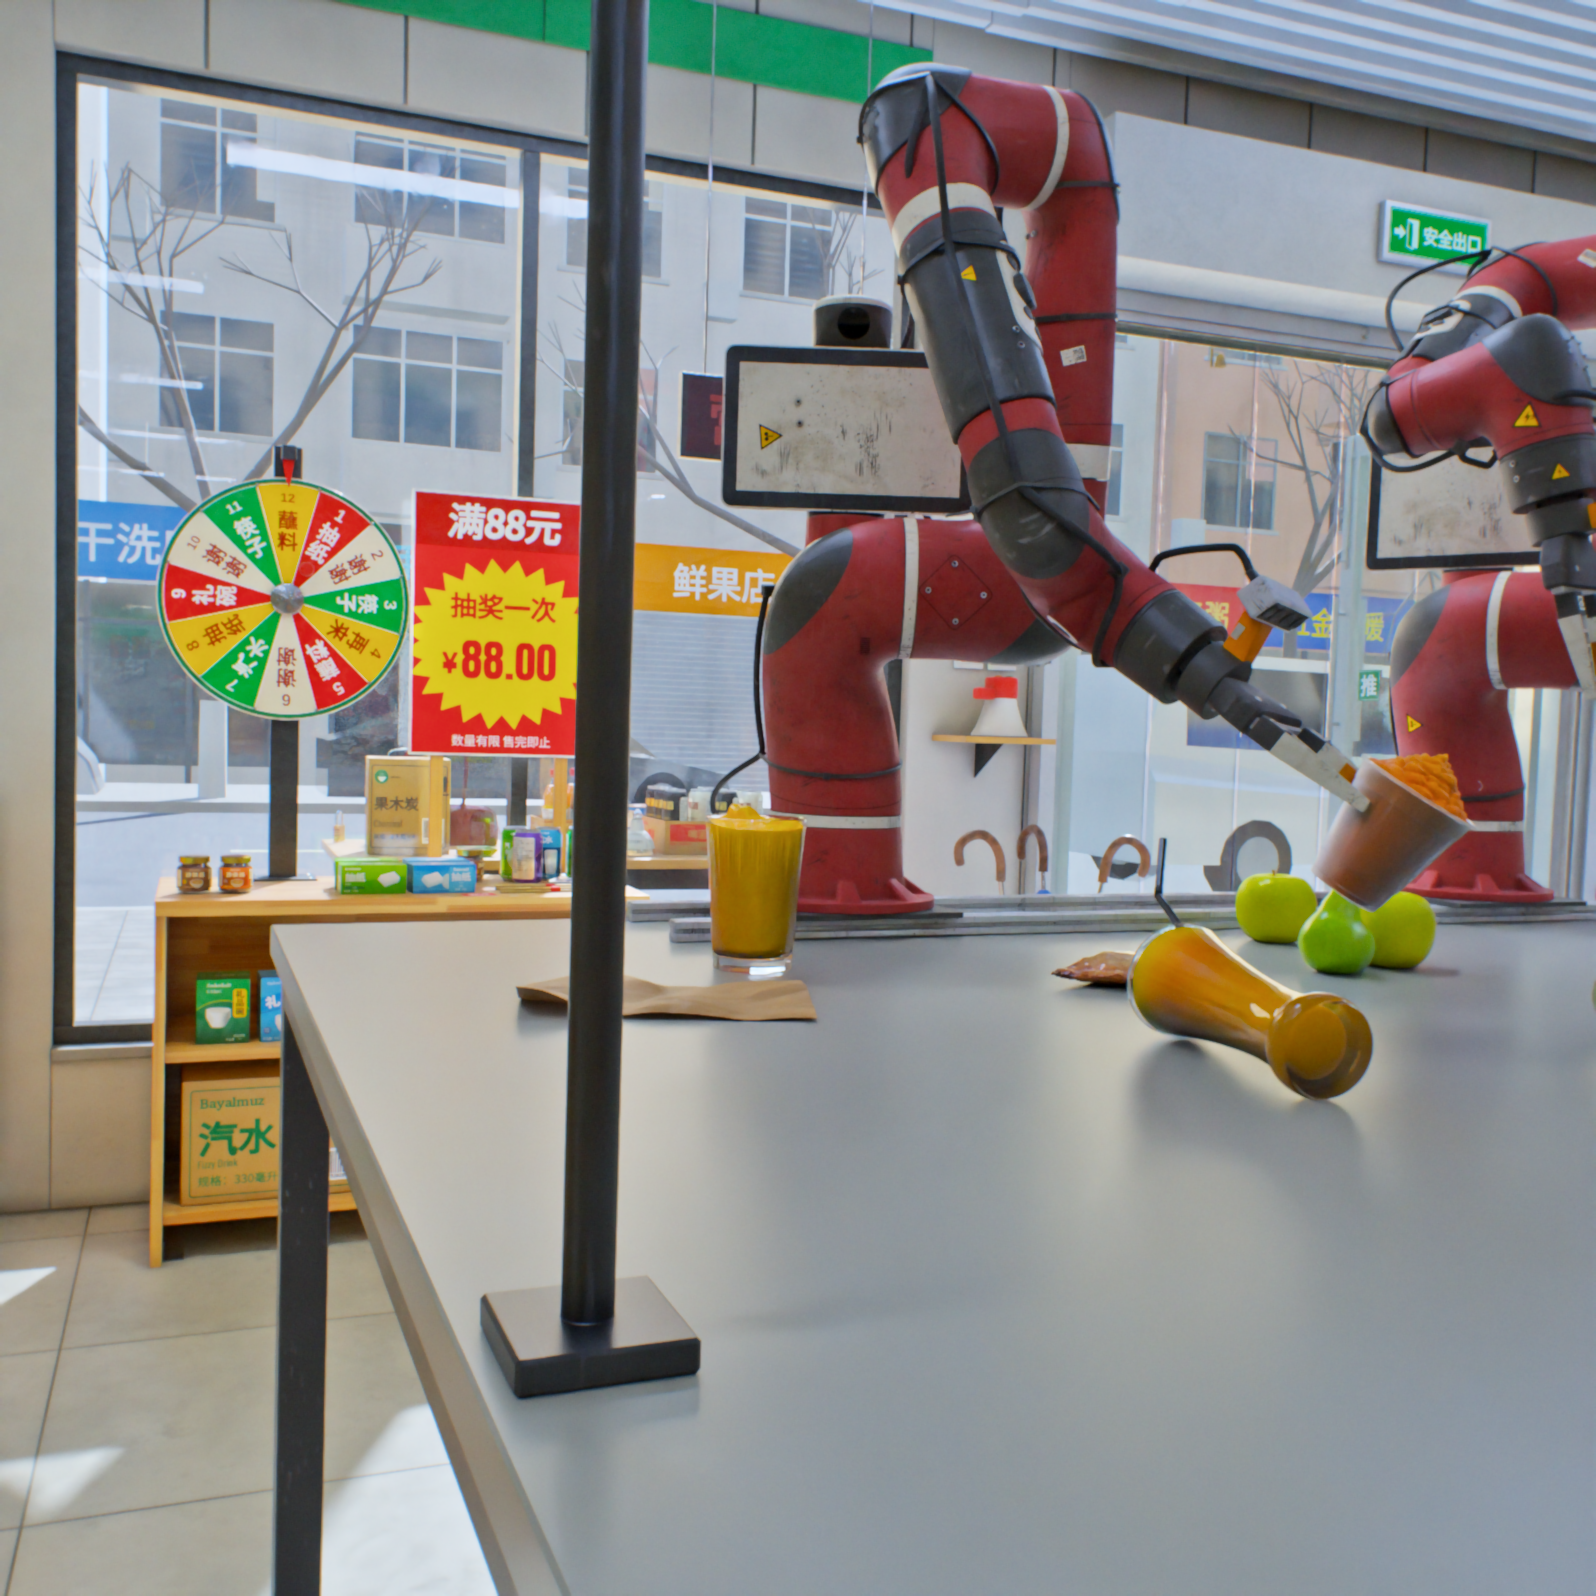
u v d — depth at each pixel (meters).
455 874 3.201
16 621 3.212
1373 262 4.041
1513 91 4.186
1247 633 1.221
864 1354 0.509
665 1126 0.786
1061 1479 0.429
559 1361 0.471
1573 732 4.804
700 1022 1.060
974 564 1.424
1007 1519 0.407
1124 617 1.252
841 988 1.215
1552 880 4.836
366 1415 2.389
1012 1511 0.411
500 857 3.477
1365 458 5.525
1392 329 1.764
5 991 3.248
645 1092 0.856
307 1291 1.452
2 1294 2.833
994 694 3.916
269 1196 3.107
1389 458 1.915
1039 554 1.183
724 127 3.694
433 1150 0.730
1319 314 4.231
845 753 1.507
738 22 3.681
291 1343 1.450
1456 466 1.867
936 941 1.501
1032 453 1.182
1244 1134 0.808
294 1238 1.445
